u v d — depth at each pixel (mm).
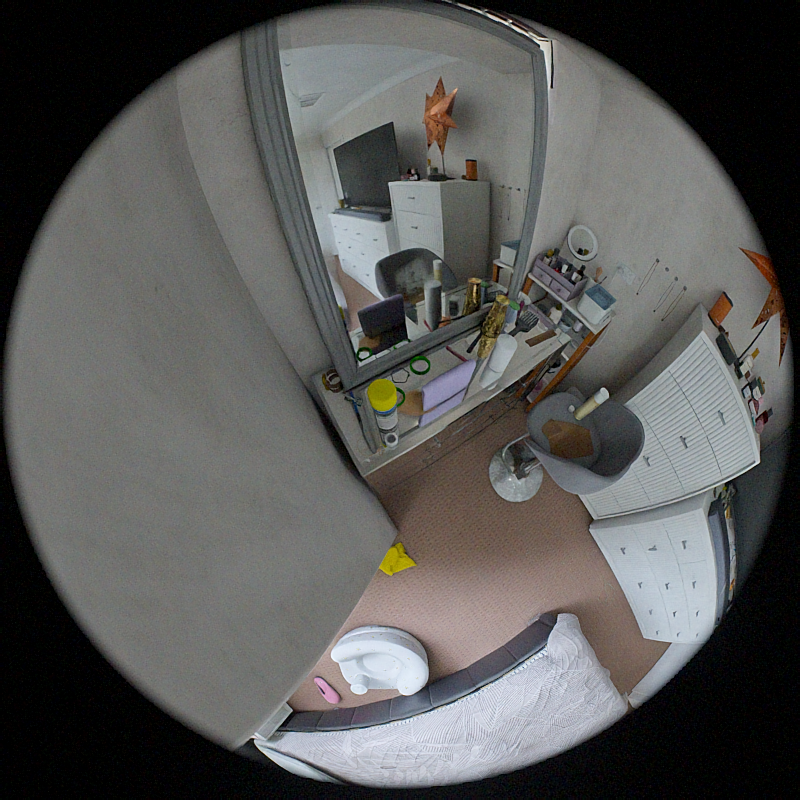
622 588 815
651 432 656
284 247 454
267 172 255
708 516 288
